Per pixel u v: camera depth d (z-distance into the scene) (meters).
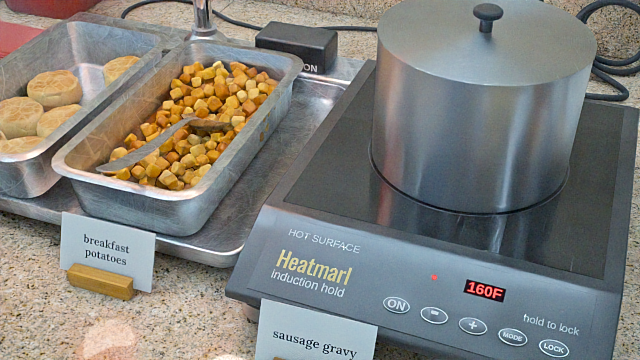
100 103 0.897
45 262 0.775
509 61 0.662
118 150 0.853
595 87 1.071
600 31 1.128
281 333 0.651
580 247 0.678
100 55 1.063
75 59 1.068
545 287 0.644
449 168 0.692
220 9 1.275
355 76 0.930
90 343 0.689
